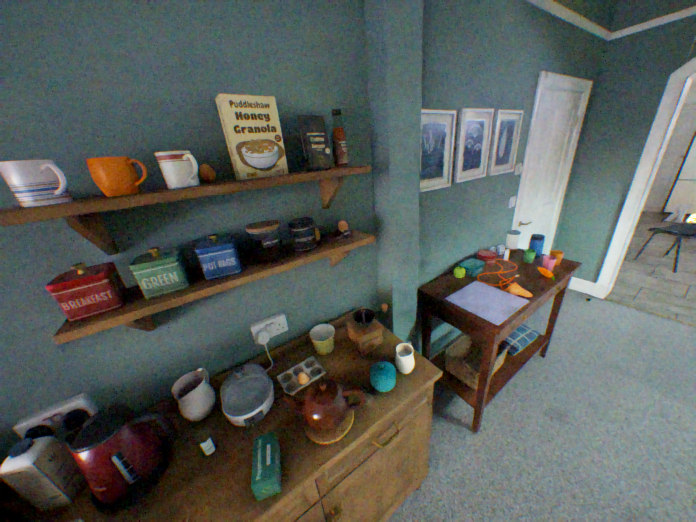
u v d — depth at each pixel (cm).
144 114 67.4
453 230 165.9
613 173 236.5
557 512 119.5
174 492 67.2
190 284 74.0
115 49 61.3
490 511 121.9
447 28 116.1
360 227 120.6
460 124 137.4
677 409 157.8
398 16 88.1
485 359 132.0
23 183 50.6
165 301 65.7
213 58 72.2
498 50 140.4
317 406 74.5
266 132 76.1
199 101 73.1
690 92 472.4
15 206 59.5
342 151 91.6
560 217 276.2
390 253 121.6
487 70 139.9
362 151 109.1
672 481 126.2
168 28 65.4
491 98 149.0
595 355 201.2
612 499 122.0
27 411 71.1
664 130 204.1
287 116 87.8
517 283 152.6
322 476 74.3
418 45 96.2
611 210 244.8
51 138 59.6
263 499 64.0
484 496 127.2
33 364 69.1
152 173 71.8
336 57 91.6
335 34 89.1
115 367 80.1
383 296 138.4
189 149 75.0
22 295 64.2
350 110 100.5
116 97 63.6
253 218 91.2
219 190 65.4
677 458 134.7
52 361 71.1
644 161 217.3
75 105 60.2
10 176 49.7
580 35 187.3
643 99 209.5
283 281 105.4
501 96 153.9
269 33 78.0
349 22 90.6
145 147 69.4
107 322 60.0
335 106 96.6
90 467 60.4
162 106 69.0
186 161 65.0
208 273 74.5
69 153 61.9
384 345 110.9
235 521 60.6
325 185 97.1
